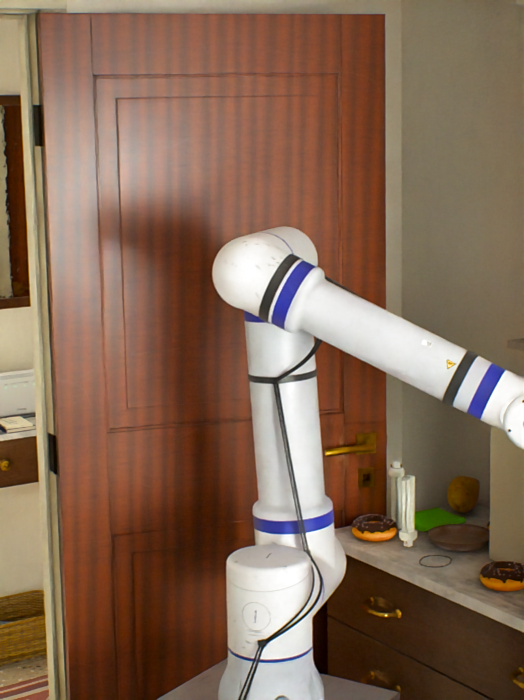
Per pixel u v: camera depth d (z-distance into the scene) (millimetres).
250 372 2653
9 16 2998
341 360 3284
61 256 3041
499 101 3240
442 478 3571
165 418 3183
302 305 2432
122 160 3053
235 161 3131
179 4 3172
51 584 3239
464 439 3479
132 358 3131
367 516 3194
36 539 4933
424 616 2928
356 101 3189
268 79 3129
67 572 3160
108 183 3057
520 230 3226
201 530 3253
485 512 3350
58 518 3183
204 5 3206
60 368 3080
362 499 3354
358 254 3250
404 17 3501
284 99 3142
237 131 3121
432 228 3497
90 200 3041
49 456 3181
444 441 3547
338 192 3216
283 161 3164
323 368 3281
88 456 3132
